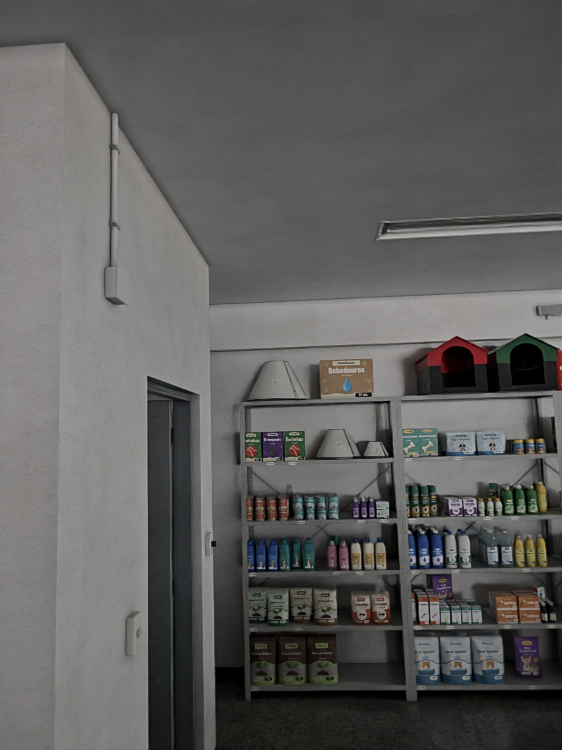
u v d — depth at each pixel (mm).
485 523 4281
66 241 1486
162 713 2854
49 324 1435
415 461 3979
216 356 4561
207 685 3023
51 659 1340
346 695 3908
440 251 3366
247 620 3924
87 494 1559
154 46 1549
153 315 2266
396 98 1823
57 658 1349
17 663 1343
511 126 2011
